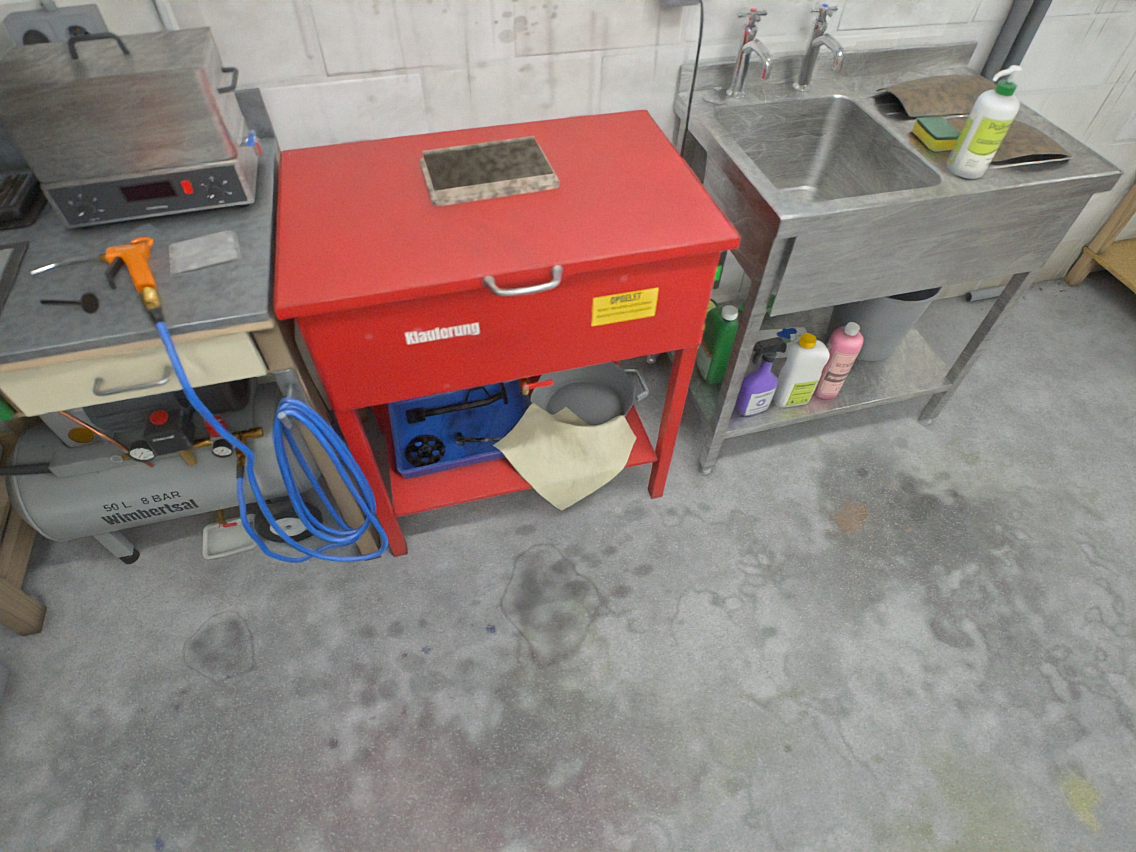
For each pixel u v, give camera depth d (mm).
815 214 1231
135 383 1077
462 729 1474
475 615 1646
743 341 1501
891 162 1465
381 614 1643
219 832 1332
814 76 1604
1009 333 2363
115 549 1661
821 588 1710
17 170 1284
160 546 1749
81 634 1590
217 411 1449
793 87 1574
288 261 1096
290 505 1651
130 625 1608
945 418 2095
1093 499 1904
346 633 1609
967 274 1506
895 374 1938
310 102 1359
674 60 1498
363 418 2025
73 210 1112
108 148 1055
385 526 1620
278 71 1299
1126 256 2419
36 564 1706
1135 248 2455
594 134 1394
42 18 1085
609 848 1332
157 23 1181
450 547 1767
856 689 1545
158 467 1488
